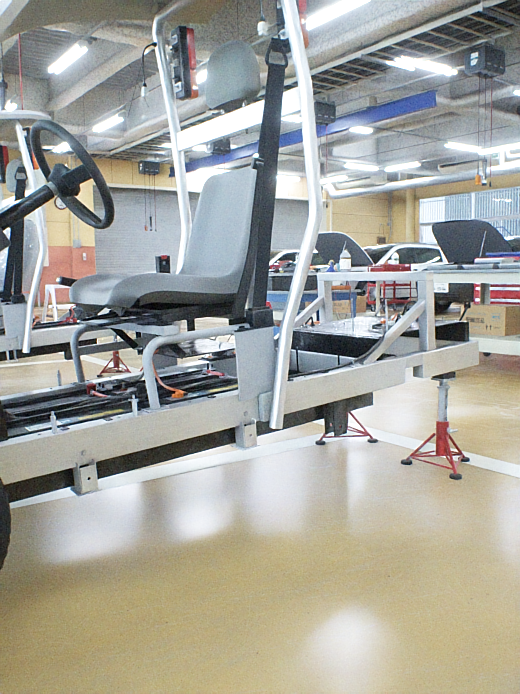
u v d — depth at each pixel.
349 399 2.105
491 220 20.383
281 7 1.755
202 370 2.171
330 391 1.991
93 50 11.274
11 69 12.596
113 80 13.454
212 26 9.033
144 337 2.216
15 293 3.749
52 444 1.497
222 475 2.322
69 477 1.576
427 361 2.244
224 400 1.766
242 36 9.346
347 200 21.755
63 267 16.351
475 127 16.181
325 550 1.677
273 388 1.825
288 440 2.794
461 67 9.219
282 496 2.093
